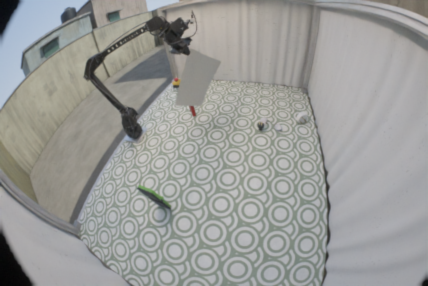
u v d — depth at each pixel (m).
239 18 0.904
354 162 0.429
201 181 0.679
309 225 0.490
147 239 0.484
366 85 0.360
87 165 1.616
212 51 1.148
